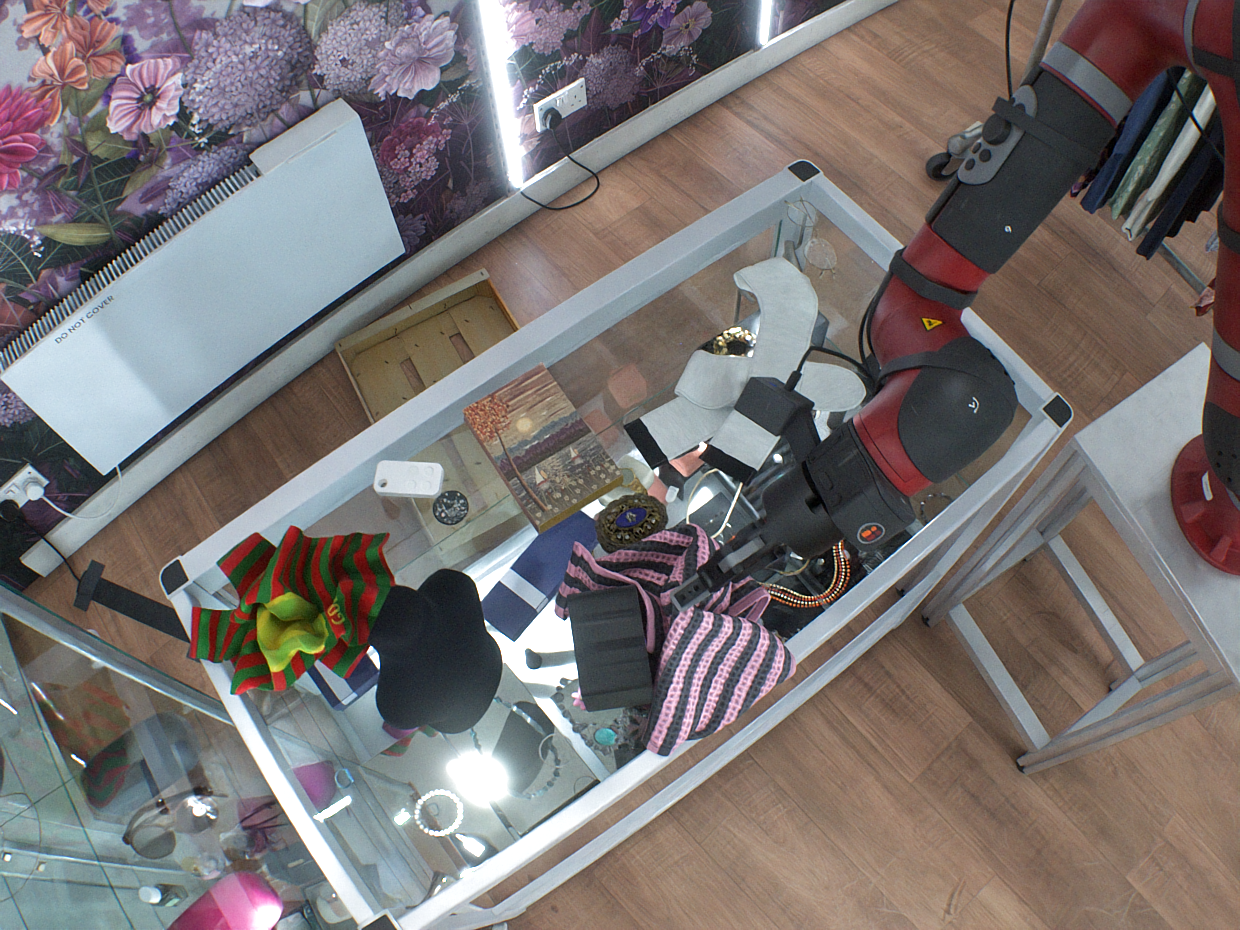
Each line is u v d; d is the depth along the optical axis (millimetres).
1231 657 960
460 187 2101
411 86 1763
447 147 1971
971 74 2582
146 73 1303
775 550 811
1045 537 1756
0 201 1245
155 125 1392
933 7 2741
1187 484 1059
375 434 1052
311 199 1684
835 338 2150
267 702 1795
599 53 2072
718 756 1387
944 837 1634
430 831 1033
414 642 721
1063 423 1033
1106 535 1903
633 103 2305
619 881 1627
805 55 2613
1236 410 690
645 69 2230
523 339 1103
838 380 1064
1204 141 1703
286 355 2065
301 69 1538
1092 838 1603
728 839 1658
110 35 1197
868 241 1181
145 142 1402
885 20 2700
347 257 1875
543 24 1878
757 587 940
